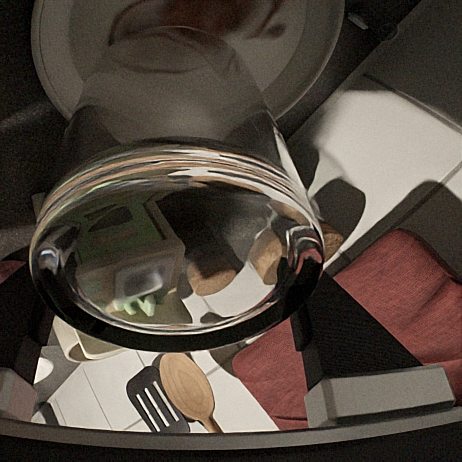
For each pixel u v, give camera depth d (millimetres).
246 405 344
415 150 276
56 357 485
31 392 71
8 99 192
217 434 61
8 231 271
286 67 268
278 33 238
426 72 273
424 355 188
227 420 355
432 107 269
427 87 272
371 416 63
